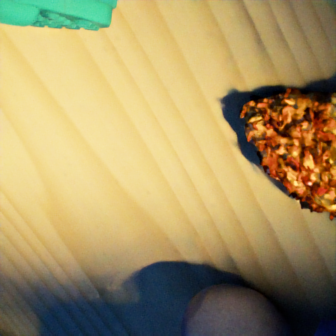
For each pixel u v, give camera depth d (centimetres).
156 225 41.1
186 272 42.5
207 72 32.0
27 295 55.6
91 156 40.3
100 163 40.3
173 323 46.8
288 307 39.5
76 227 45.8
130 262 45.0
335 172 29.3
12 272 54.5
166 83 33.8
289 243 36.2
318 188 30.1
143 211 41.0
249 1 28.6
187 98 33.7
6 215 49.5
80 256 47.7
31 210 47.4
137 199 40.6
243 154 34.0
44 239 48.8
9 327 61.2
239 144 33.8
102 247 45.6
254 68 30.5
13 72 39.3
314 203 31.2
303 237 35.4
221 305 36.7
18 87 39.9
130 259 44.8
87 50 35.2
